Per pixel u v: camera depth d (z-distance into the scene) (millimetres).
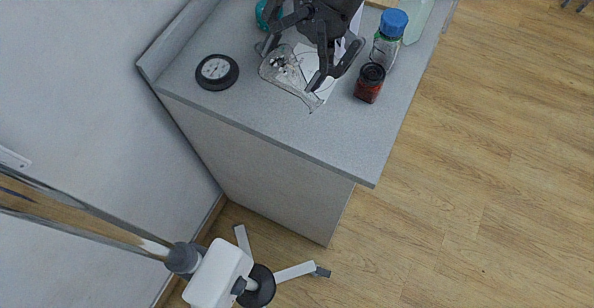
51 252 712
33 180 217
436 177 1628
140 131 815
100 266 890
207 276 534
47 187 229
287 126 703
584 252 1494
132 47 684
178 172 1066
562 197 1597
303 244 1491
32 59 515
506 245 1501
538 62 1925
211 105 721
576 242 1512
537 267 1465
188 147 1060
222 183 1323
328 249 1483
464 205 1574
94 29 589
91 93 638
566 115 1783
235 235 1502
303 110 720
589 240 1516
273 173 896
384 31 651
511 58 1934
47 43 525
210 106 720
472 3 2107
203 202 1349
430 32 815
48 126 585
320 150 682
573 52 1958
